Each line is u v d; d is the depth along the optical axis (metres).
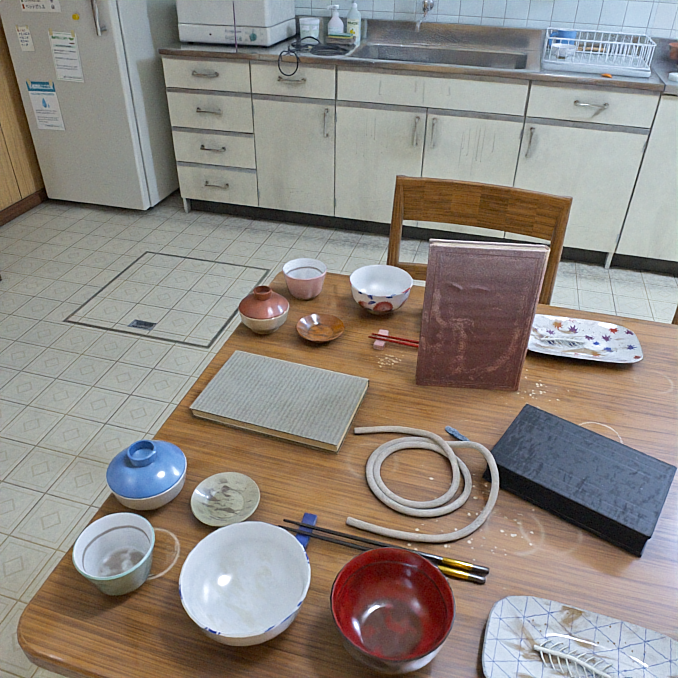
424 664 0.543
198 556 0.622
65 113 3.001
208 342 2.287
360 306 1.082
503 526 0.718
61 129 3.056
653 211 2.592
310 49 2.737
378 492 0.748
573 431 0.799
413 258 2.874
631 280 2.729
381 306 1.053
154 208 3.334
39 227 3.120
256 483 0.769
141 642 0.595
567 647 0.588
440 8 2.885
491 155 2.655
